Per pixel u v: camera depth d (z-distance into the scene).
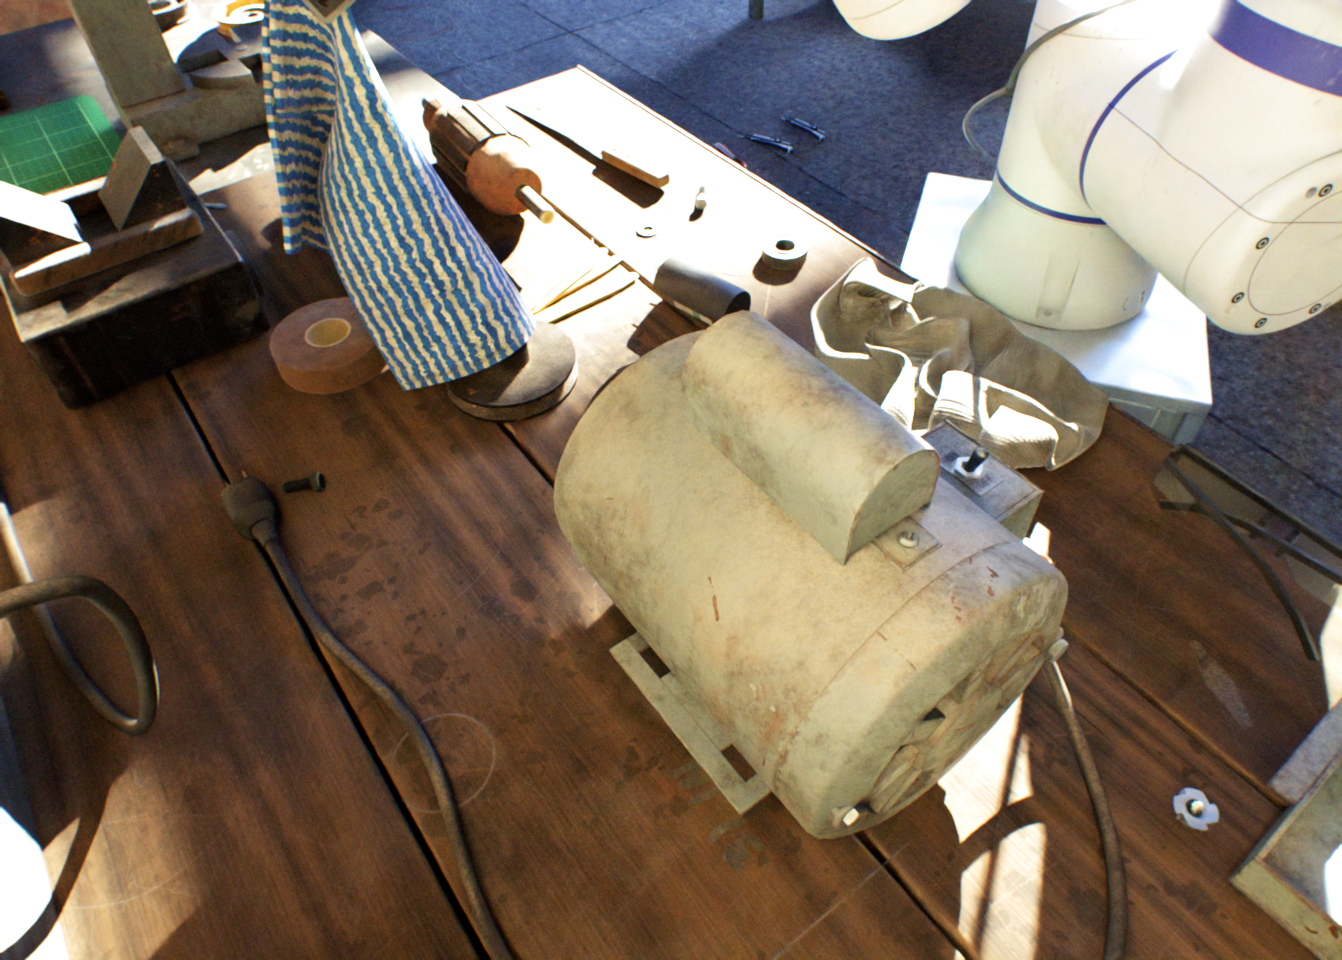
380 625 0.568
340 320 0.735
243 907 0.456
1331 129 0.596
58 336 0.656
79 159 1.053
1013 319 0.914
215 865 0.471
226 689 0.540
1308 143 0.604
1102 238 0.845
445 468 0.656
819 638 0.375
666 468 0.437
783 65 3.120
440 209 0.613
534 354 0.710
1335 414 1.926
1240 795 0.481
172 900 0.459
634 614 0.462
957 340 0.700
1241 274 0.644
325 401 0.708
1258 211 0.614
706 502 0.421
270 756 0.511
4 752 0.497
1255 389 1.984
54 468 0.667
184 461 0.668
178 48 1.265
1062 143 0.780
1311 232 0.632
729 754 0.505
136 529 0.625
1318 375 2.009
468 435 0.678
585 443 0.472
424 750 0.502
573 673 0.542
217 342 0.733
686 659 0.430
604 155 0.932
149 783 0.502
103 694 0.534
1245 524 0.552
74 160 1.052
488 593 0.582
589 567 0.493
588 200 0.893
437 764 0.497
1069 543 0.596
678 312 0.780
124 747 0.516
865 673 0.362
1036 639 0.430
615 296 0.787
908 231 2.424
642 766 0.502
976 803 0.482
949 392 0.639
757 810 0.483
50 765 0.510
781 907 0.450
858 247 0.828
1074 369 0.701
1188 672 0.531
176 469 0.663
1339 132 0.596
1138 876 0.455
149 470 0.663
